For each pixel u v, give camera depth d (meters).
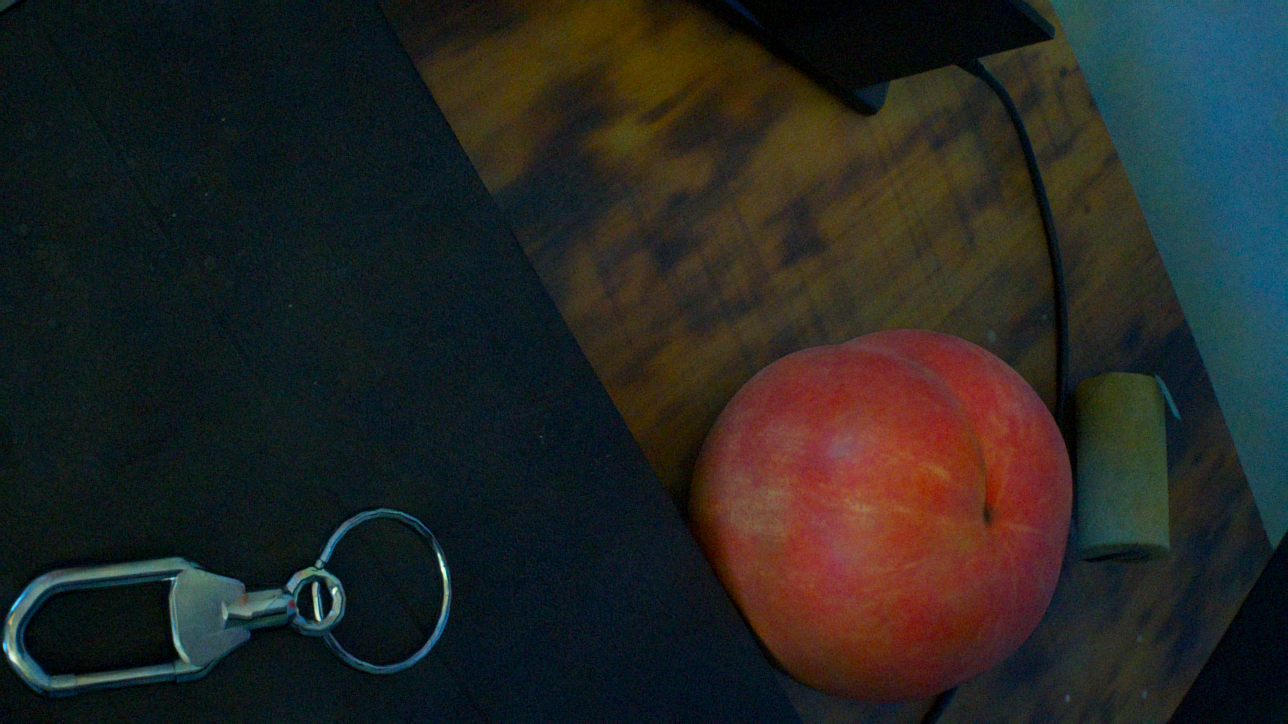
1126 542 0.433
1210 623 0.505
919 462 0.325
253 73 0.284
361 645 0.290
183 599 0.264
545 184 0.363
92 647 0.260
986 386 0.342
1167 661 0.490
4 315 0.255
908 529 0.324
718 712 0.337
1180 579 0.496
